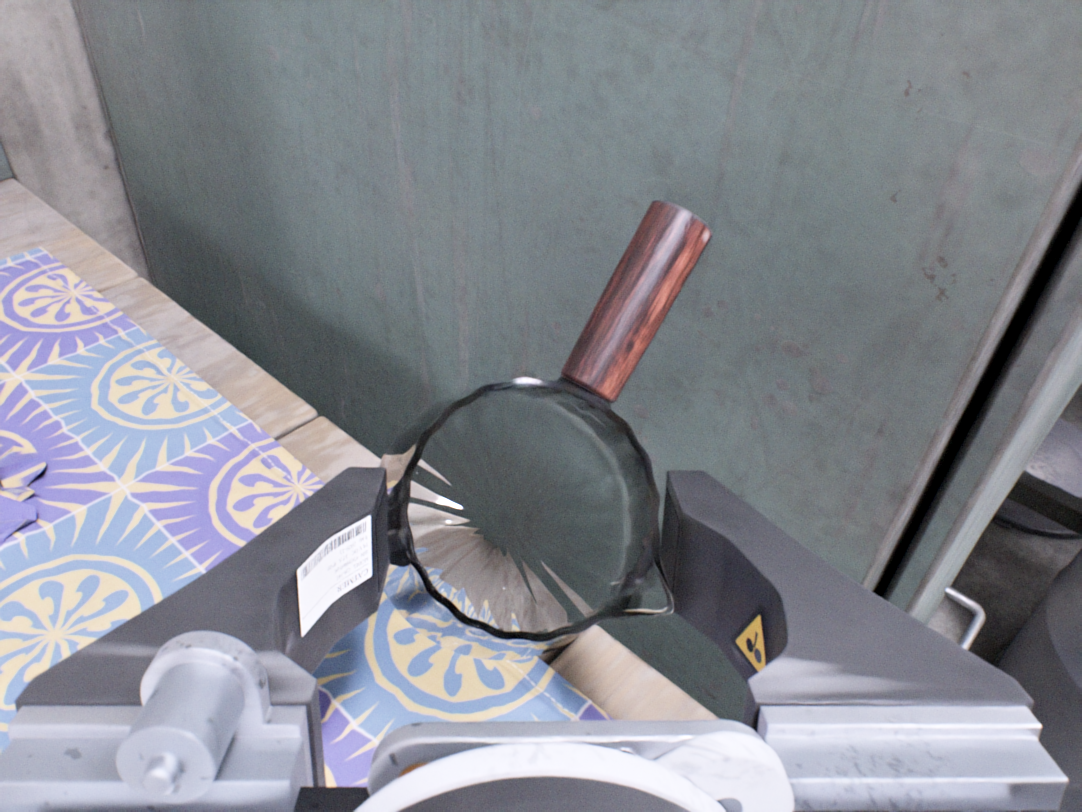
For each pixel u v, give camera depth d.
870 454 0.268
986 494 0.299
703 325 0.290
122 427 0.374
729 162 0.254
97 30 0.503
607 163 0.286
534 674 0.292
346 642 0.297
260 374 0.409
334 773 0.262
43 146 0.572
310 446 0.373
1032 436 0.380
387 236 0.396
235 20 0.399
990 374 0.277
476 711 0.280
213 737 0.105
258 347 0.557
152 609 0.141
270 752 0.116
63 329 0.425
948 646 0.137
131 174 0.568
